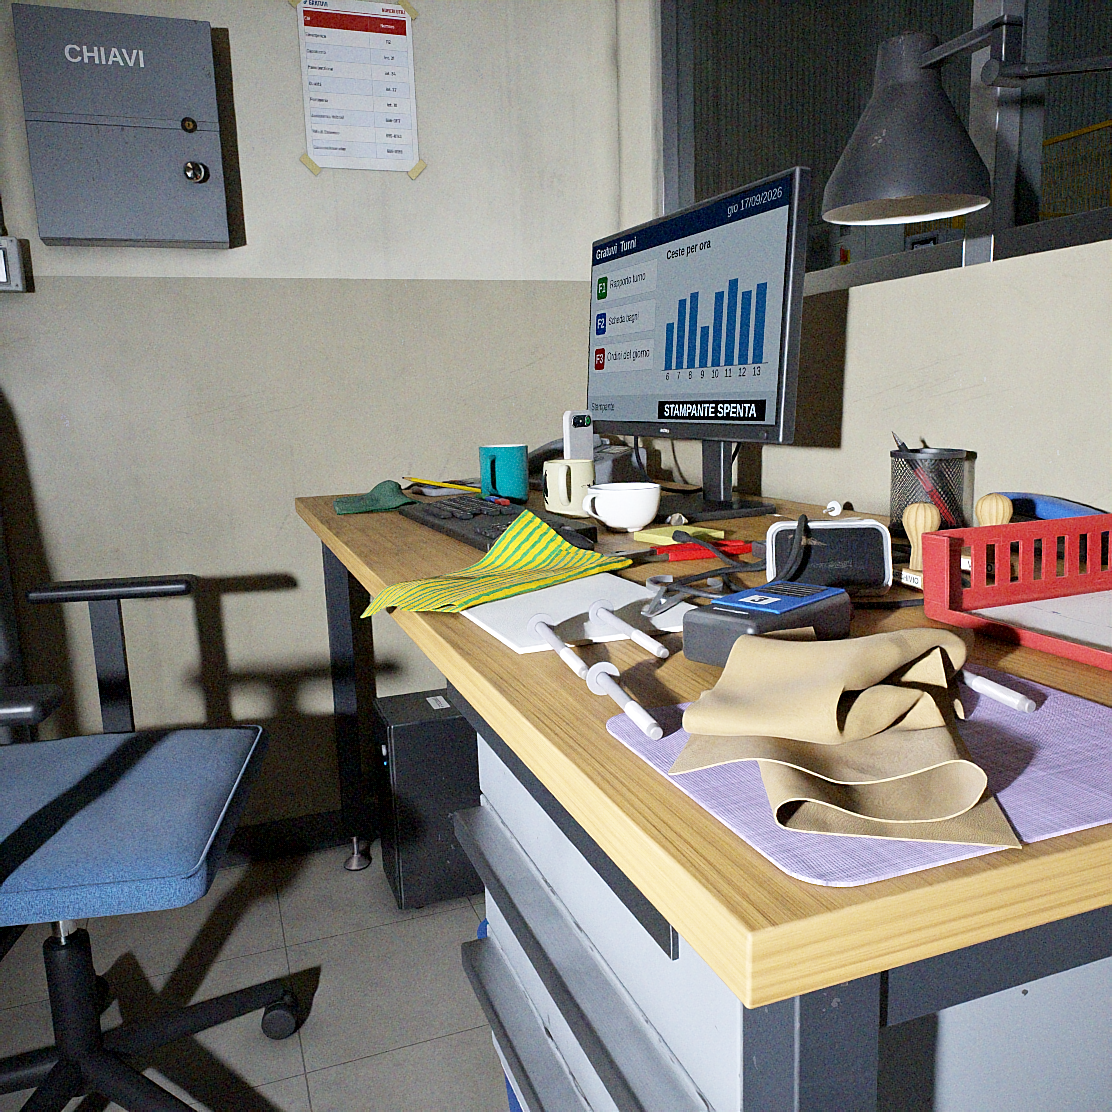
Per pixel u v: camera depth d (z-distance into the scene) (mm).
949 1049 450
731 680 506
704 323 1248
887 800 393
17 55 1510
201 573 1800
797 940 315
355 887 1801
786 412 1106
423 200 1842
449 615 776
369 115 1783
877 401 1282
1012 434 1073
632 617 727
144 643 1783
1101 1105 495
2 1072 1174
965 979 395
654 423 1379
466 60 1832
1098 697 524
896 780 412
